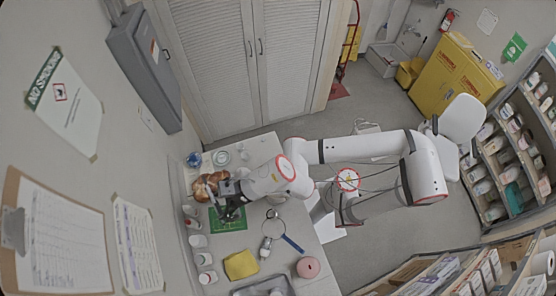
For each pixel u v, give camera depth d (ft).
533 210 2.886
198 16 3.348
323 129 7.374
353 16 7.223
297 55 5.092
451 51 5.171
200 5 3.146
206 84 4.884
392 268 5.004
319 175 6.522
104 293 0.818
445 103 6.268
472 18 4.480
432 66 6.291
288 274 2.628
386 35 8.222
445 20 5.486
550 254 0.740
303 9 3.960
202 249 2.768
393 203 1.895
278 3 3.647
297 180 1.856
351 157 1.969
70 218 0.818
